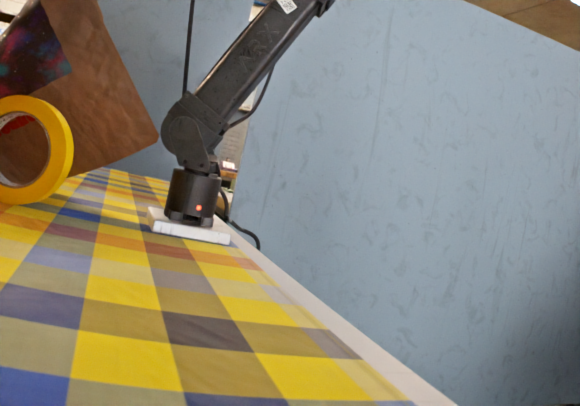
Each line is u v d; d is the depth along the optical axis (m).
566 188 2.002
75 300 0.243
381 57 1.763
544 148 1.972
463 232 1.825
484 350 1.834
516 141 1.926
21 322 0.197
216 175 0.537
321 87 1.690
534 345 1.913
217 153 1.578
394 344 1.717
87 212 0.516
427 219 1.781
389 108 1.760
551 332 1.945
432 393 0.216
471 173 1.850
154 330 0.230
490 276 1.855
